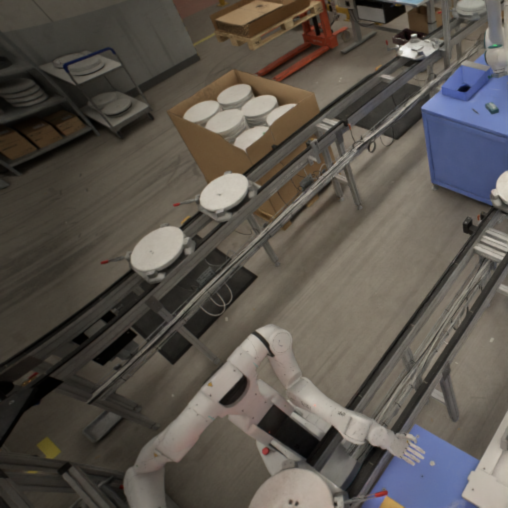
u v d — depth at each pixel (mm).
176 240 2325
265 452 2092
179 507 2212
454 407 2420
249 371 1378
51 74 4302
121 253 3516
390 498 1618
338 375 2810
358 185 4076
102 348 2040
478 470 1650
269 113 3611
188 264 2387
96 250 3541
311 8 5306
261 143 3153
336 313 3141
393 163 4283
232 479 2319
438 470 1700
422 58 3850
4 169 4376
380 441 1493
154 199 3998
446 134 3456
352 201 3933
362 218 3789
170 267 2273
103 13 4807
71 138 4581
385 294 3258
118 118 4681
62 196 4053
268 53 6122
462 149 3483
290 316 3116
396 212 3833
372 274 3384
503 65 3094
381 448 1546
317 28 5917
